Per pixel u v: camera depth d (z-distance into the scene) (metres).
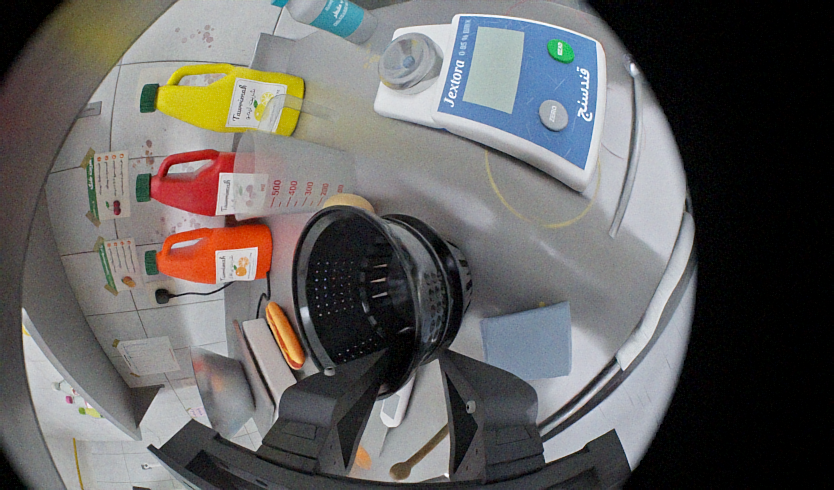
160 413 0.807
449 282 0.121
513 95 0.074
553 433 0.134
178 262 0.394
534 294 0.113
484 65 0.080
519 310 0.123
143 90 0.201
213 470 0.054
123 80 0.219
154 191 0.306
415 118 0.152
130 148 0.312
